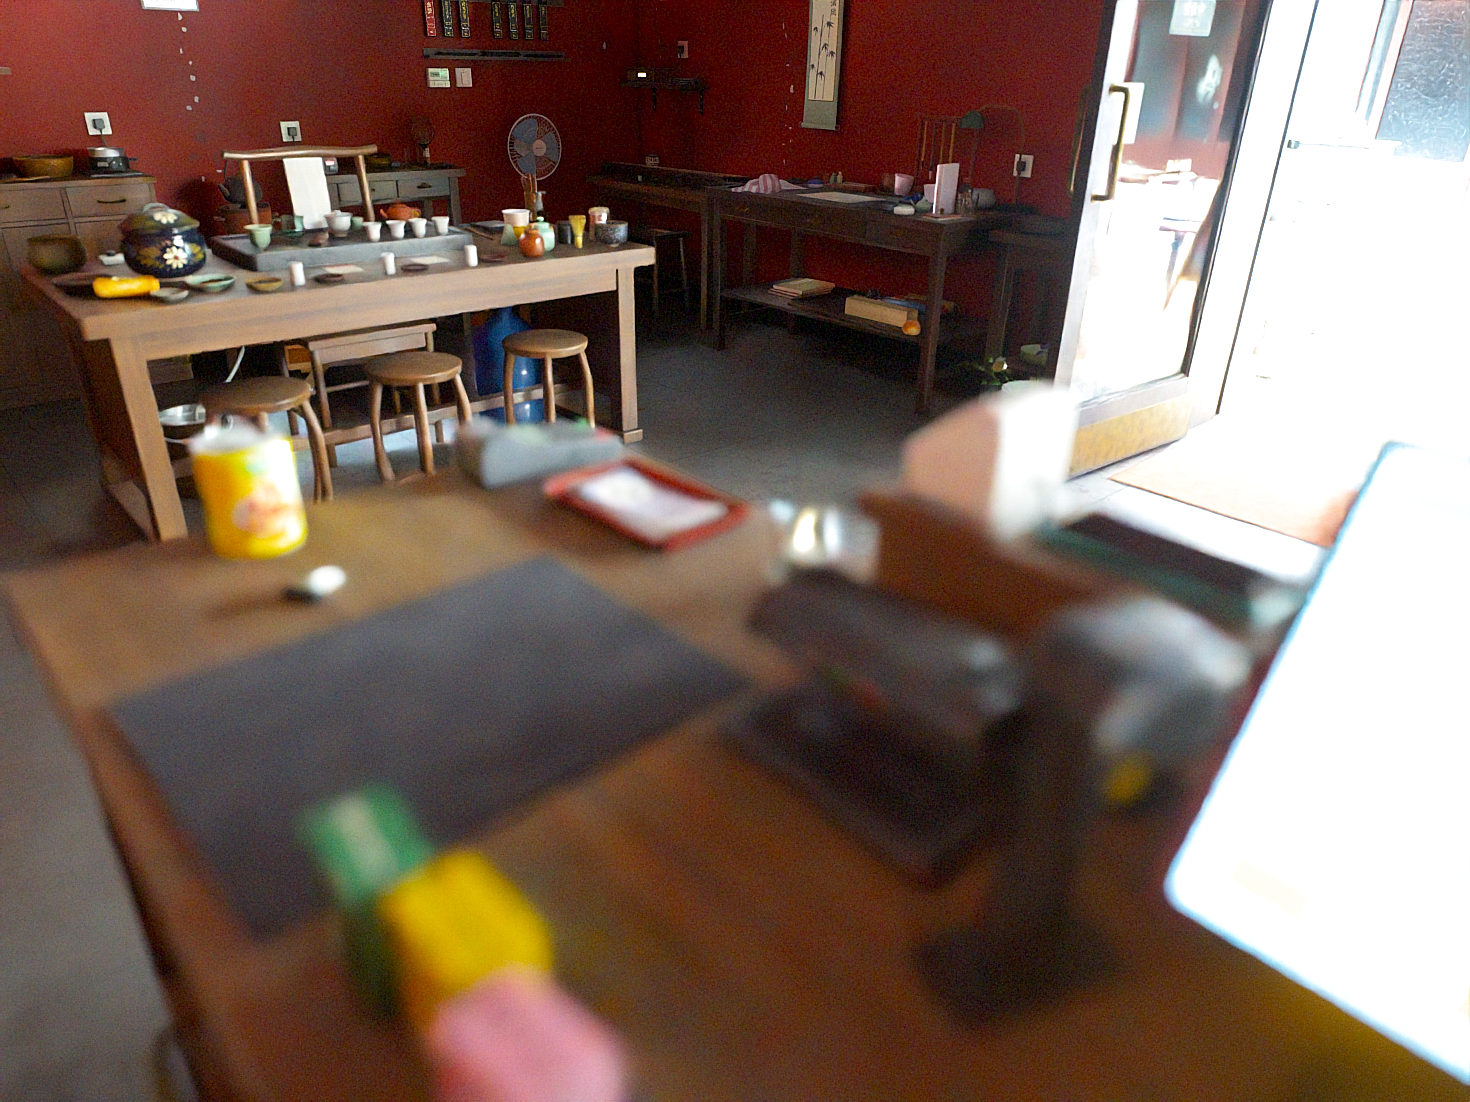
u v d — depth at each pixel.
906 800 0.613
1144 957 0.529
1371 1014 0.356
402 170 4.725
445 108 5.146
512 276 3.207
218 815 0.608
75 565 0.902
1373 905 0.364
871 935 0.538
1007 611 0.699
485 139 5.345
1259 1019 0.495
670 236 5.535
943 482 0.720
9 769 2.025
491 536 0.974
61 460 3.537
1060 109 4.004
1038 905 0.484
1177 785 0.637
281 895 0.551
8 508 3.162
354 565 0.913
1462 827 0.355
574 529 0.993
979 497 0.699
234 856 0.577
